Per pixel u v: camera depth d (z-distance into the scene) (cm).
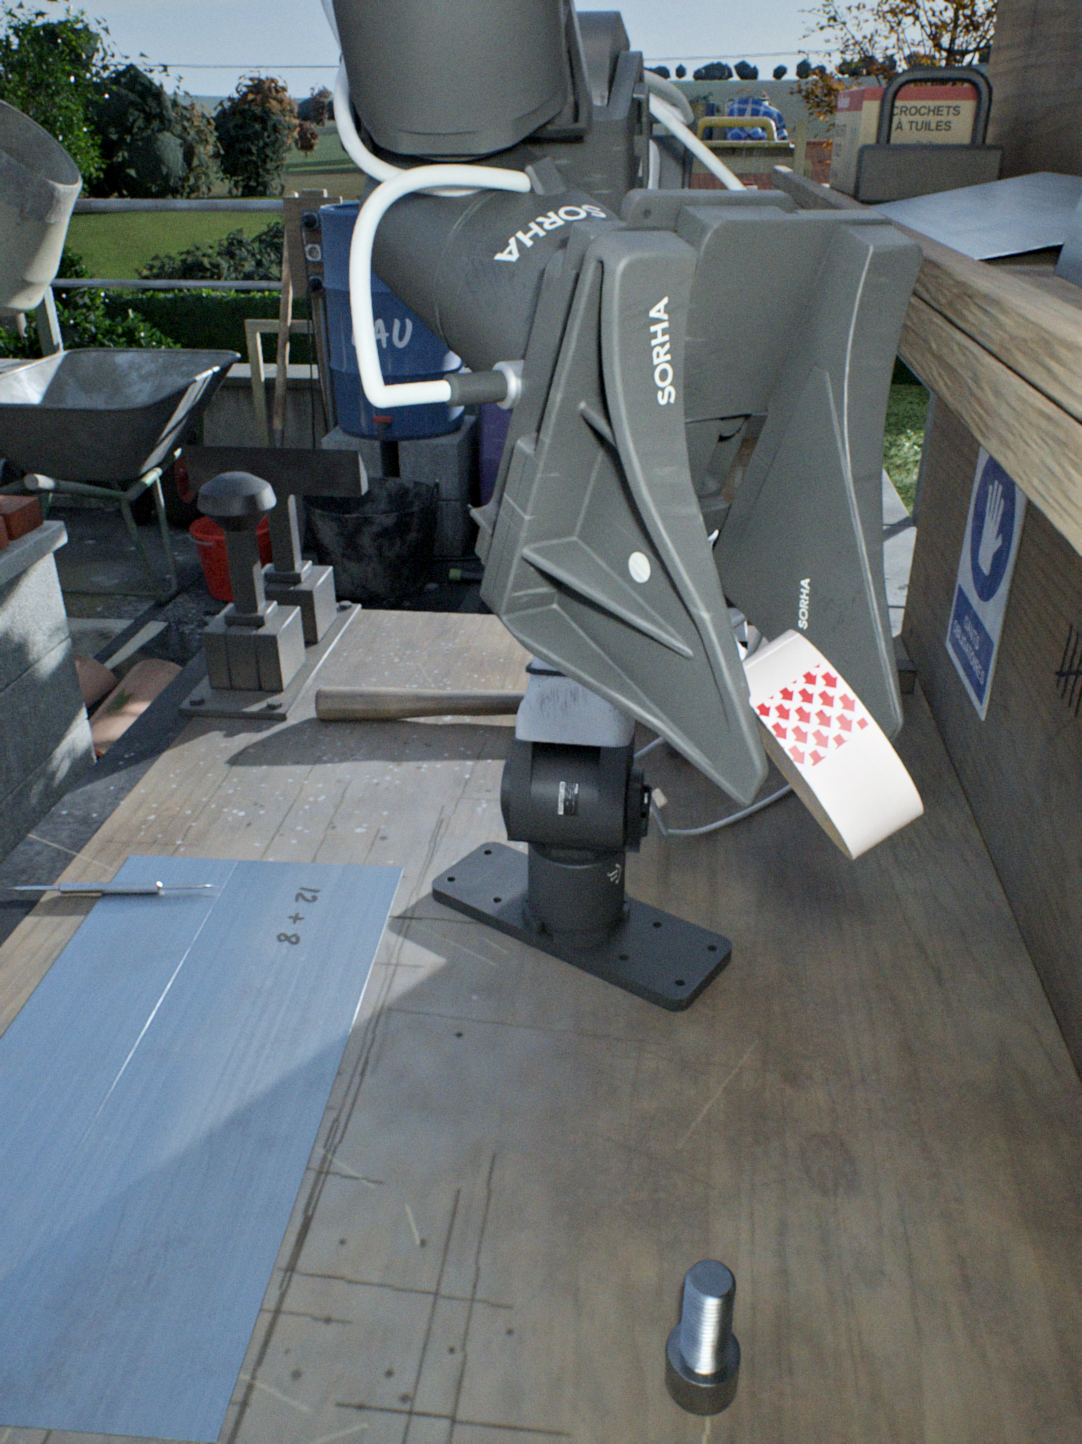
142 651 321.4
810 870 80.7
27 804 222.3
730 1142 59.2
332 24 36.9
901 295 27.3
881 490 28.3
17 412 321.7
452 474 377.8
